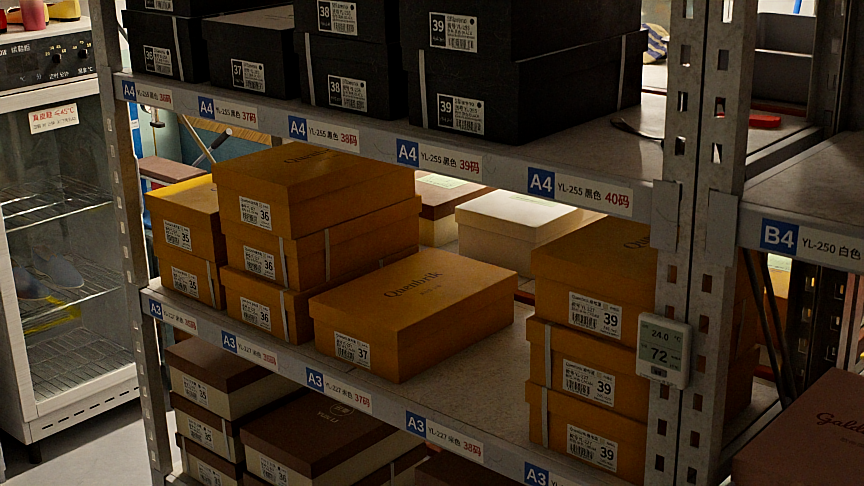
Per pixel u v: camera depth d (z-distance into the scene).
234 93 1.704
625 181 1.220
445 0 1.364
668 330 1.212
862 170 1.240
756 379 1.645
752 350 1.528
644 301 1.292
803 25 1.866
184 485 2.155
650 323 1.227
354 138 1.504
